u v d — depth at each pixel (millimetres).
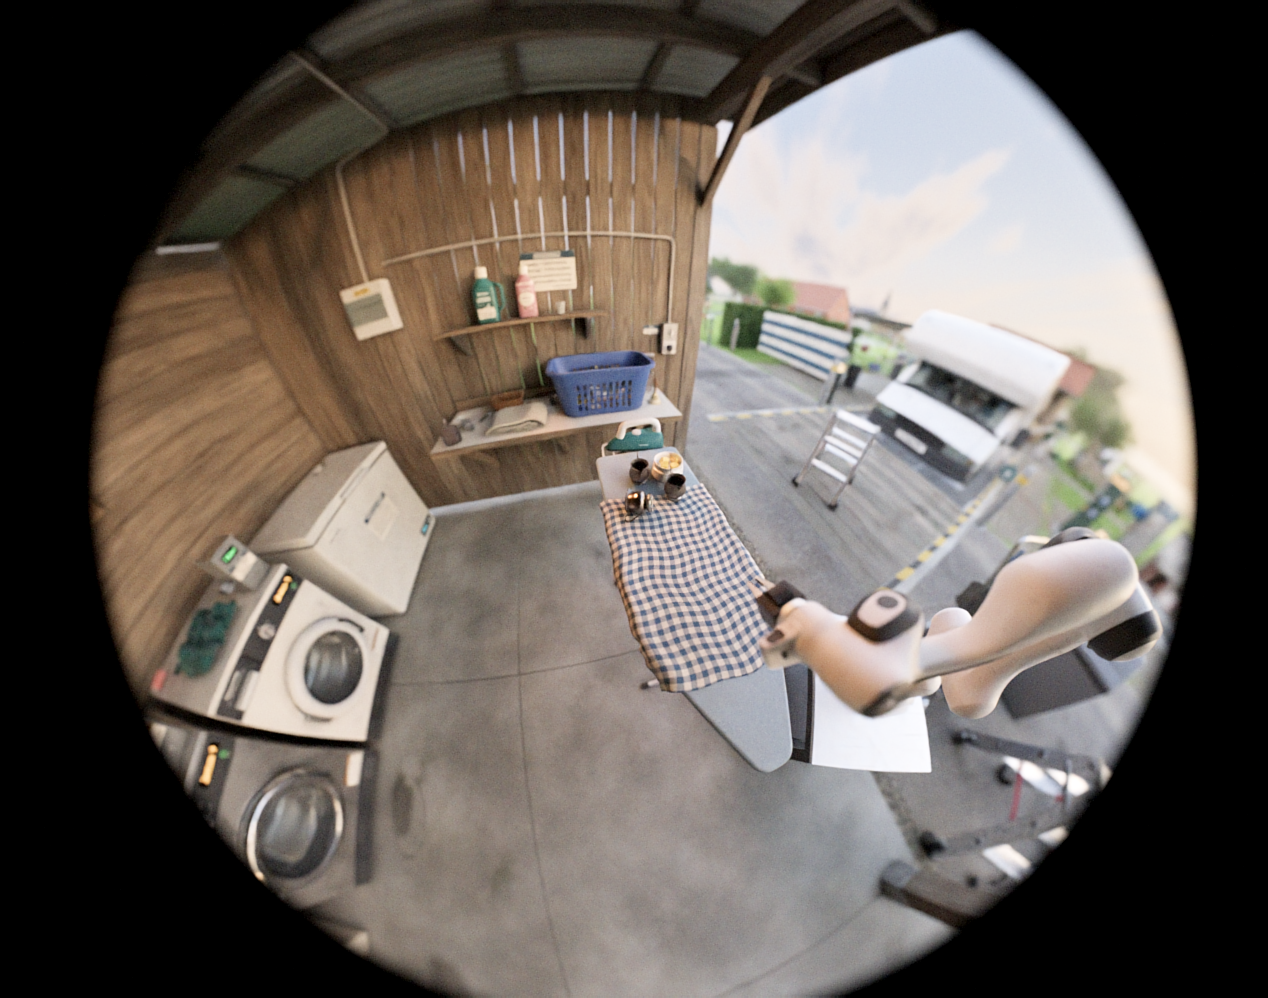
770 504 2088
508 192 803
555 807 632
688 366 1737
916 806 441
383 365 1093
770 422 3308
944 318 2454
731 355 6398
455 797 583
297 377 874
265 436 737
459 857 397
